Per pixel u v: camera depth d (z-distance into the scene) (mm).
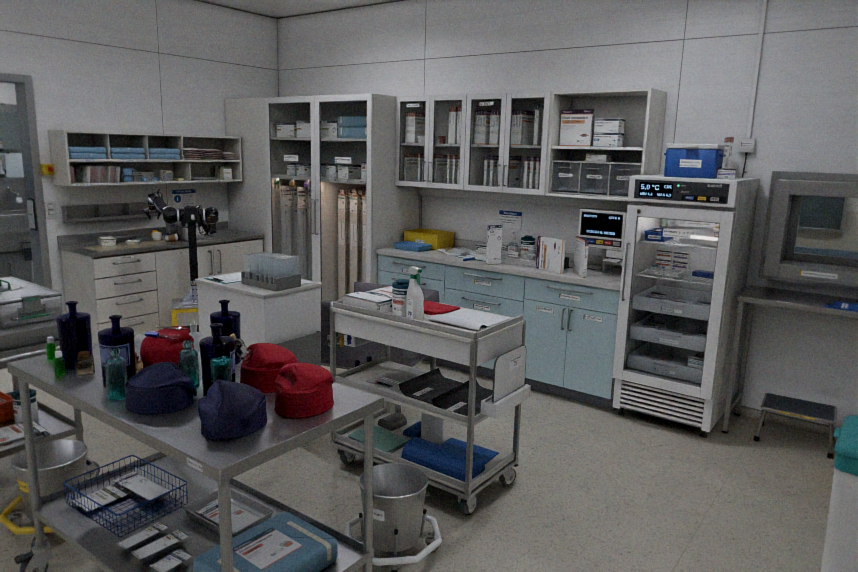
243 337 3806
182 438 1833
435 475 3113
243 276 3884
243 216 6266
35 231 5054
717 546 2908
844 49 3782
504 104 4733
